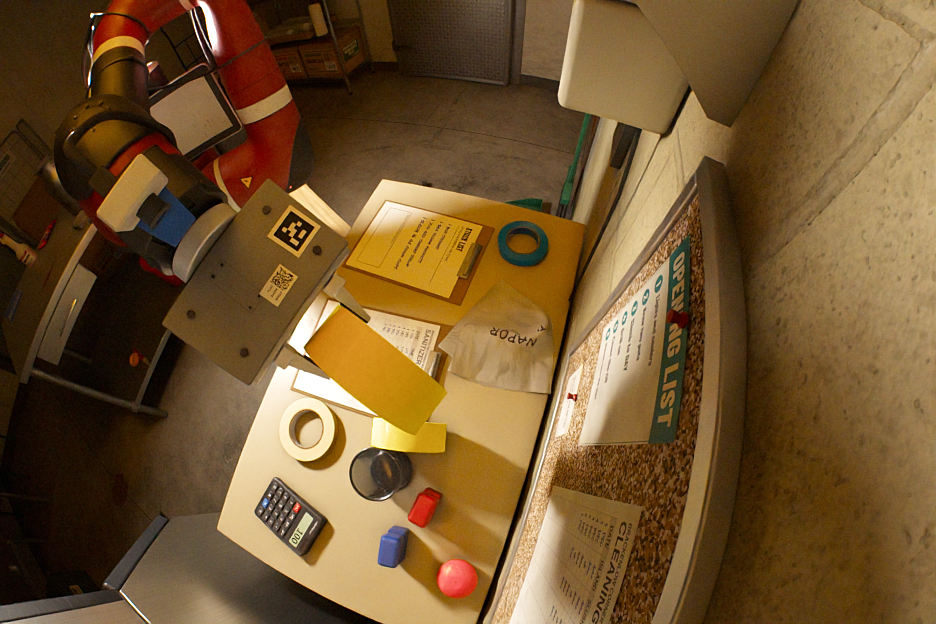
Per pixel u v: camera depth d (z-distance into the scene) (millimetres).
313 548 522
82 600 156
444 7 1798
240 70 365
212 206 198
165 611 273
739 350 118
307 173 578
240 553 598
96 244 1473
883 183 51
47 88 849
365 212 835
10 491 868
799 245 97
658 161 321
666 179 285
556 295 728
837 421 63
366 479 547
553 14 1737
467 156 1969
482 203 837
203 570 448
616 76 256
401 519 551
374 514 554
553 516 299
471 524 548
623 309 294
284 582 577
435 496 523
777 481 80
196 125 433
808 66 80
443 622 471
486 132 2071
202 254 188
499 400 640
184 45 2019
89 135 112
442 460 596
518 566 358
